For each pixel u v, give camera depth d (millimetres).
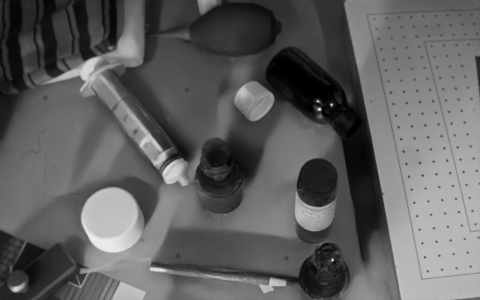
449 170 640
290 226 662
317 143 689
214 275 637
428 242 619
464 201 631
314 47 725
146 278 647
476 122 656
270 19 681
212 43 691
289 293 642
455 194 633
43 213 668
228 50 694
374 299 641
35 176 680
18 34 691
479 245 618
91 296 642
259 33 680
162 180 677
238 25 676
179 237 659
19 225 664
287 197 672
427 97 665
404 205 629
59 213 668
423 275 609
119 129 695
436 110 660
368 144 659
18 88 689
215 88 709
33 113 703
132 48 695
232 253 654
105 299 641
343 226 662
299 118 698
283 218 665
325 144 689
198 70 717
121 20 699
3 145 691
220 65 718
